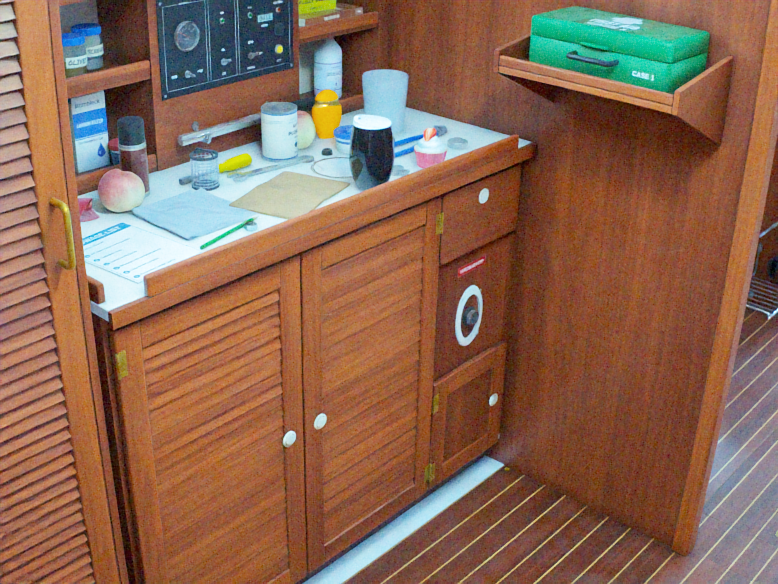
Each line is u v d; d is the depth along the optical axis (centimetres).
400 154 215.4
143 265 165.6
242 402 183.5
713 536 240.6
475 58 230.1
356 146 192.6
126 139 187.1
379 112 244.6
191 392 172.8
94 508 156.5
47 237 134.8
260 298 178.4
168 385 167.9
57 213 134.8
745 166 193.1
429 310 218.0
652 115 204.6
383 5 240.1
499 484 258.9
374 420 216.3
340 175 205.2
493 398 250.6
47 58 126.1
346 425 209.4
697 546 237.3
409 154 217.5
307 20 226.2
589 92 187.5
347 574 228.1
